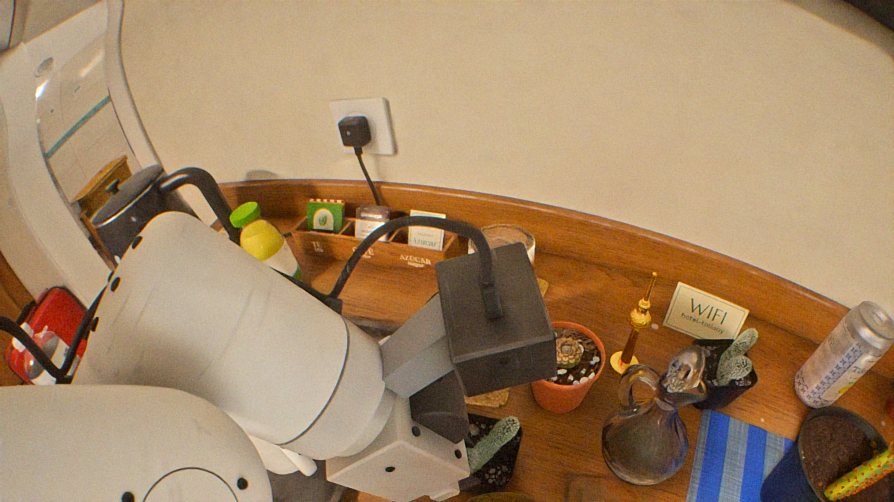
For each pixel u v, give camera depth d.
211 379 0.140
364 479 0.251
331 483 0.420
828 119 0.259
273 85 0.361
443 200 0.502
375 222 0.494
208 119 0.406
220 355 0.137
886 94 0.193
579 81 0.325
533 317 0.180
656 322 0.505
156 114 0.371
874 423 0.469
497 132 0.407
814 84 0.232
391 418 0.227
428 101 0.381
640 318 0.394
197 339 0.127
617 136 0.374
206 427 0.100
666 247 0.472
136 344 0.111
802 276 0.444
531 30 0.279
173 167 0.500
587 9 0.244
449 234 0.495
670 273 0.506
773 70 0.240
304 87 0.368
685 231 0.458
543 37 0.285
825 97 0.239
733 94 0.284
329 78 0.356
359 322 0.472
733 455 0.443
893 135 0.231
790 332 0.512
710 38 0.236
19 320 0.838
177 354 0.124
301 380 0.170
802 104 0.259
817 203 0.351
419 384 0.220
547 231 0.508
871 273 0.390
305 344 0.166
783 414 0.466
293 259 0.480
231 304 0.132
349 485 0.254
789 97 0.259
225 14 0.214
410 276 0.525
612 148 0.390
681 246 0.464
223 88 0.353
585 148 0.399
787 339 0.507
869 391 0.486
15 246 0.709
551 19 0.263
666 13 0.226
